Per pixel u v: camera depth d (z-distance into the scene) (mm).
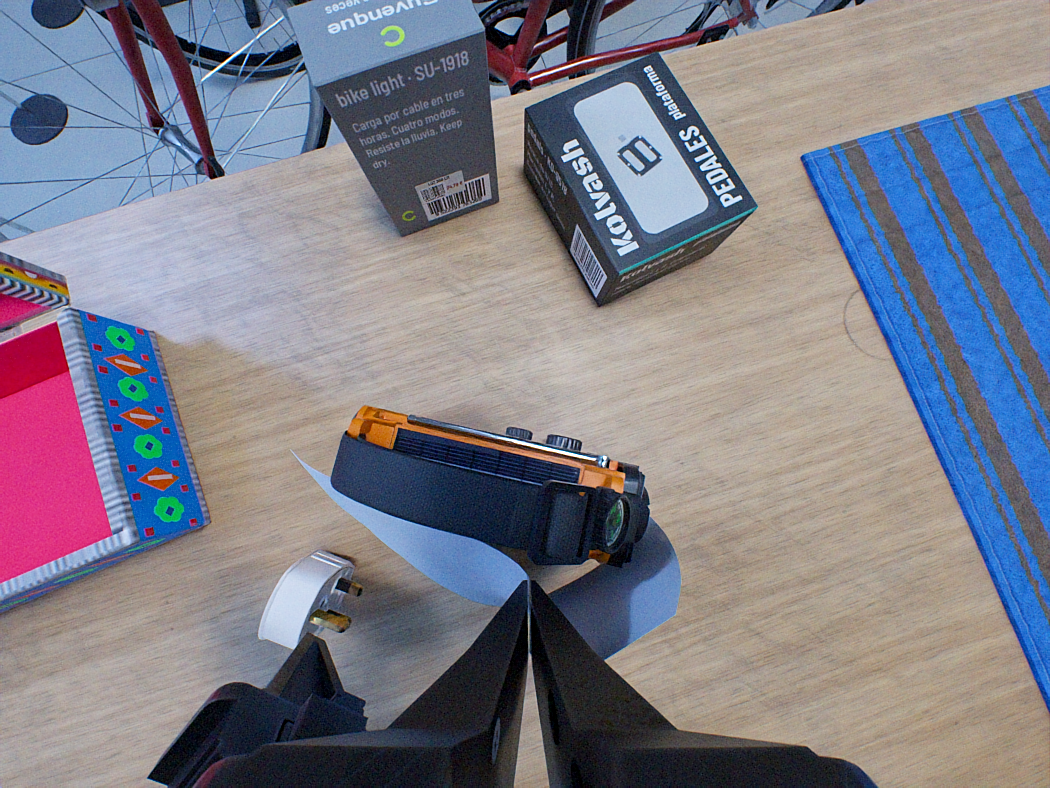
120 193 980
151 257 294
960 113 310
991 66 321
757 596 260
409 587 260
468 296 290
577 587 205
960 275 289
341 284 291
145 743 246
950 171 302
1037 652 251
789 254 296
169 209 300
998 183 301
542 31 694
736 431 276
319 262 294
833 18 328
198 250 295
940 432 272
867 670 253
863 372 282
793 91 317
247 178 304
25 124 995
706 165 240
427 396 279
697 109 314
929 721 249
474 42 177
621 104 246
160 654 254
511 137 310
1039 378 278
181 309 288
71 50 1043
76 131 1006
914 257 291
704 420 277
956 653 255
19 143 1001
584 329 287
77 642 255
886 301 285
